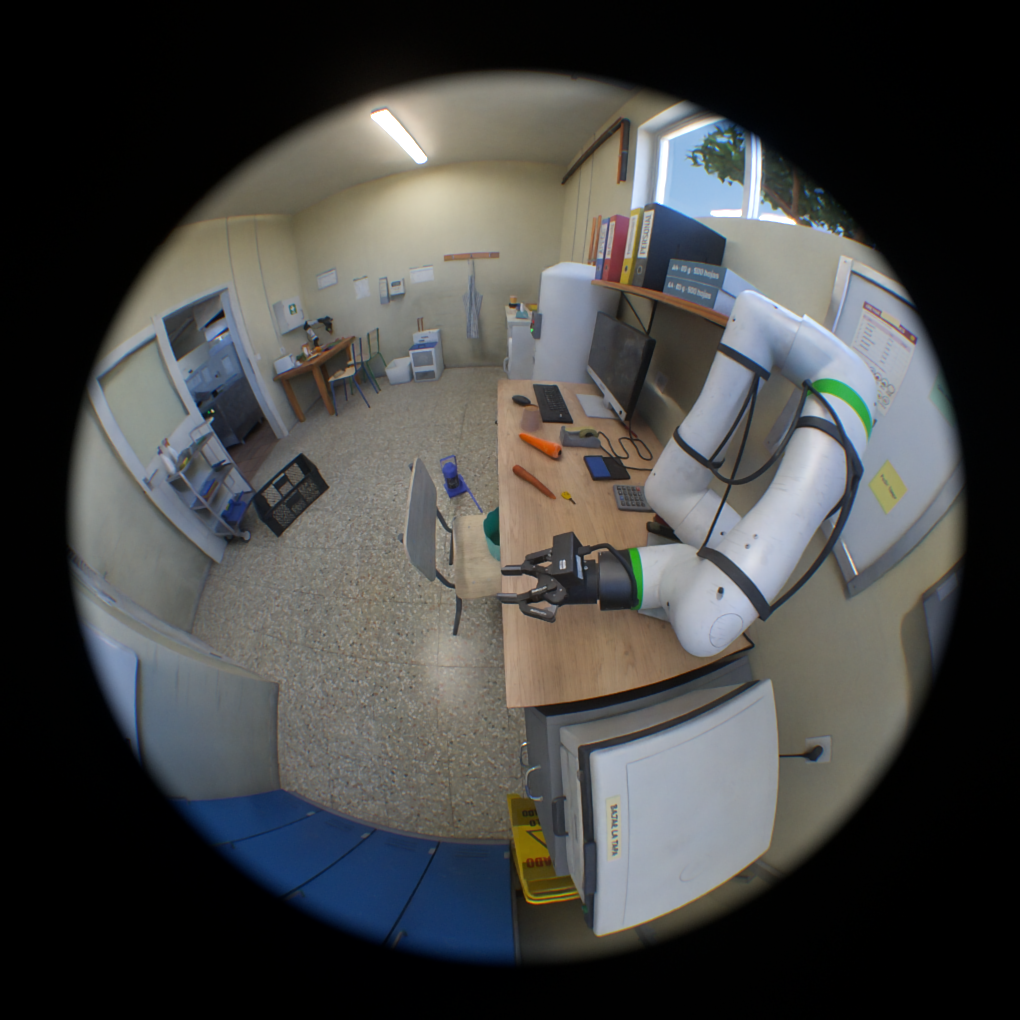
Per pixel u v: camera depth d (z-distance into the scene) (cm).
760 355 21.6
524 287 230.4
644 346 64.4
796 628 33.4
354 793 56.3
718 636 19.5
